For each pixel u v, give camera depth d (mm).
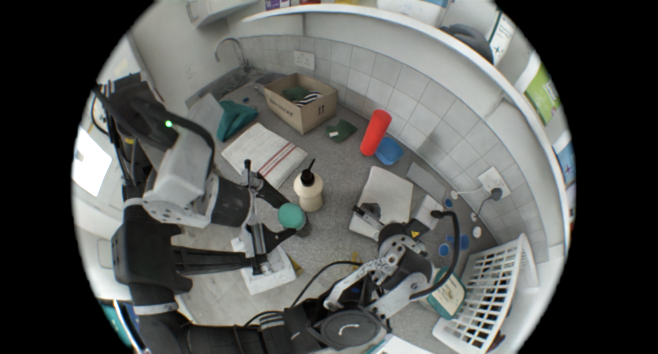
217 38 576
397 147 504
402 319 297
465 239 365
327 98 487
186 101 752
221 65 815
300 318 139
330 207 441
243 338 129
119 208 487
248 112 570
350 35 341
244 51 732
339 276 361
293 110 472
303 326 129
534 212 147
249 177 208
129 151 55
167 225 180
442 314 205
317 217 427
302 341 115
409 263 120
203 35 459
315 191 322
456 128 336
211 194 120
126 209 99
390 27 240
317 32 392
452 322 257
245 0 244
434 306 219
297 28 410
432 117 383
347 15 271
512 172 217
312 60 521
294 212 233
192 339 77
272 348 121
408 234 178
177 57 433
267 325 152
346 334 104
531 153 122
